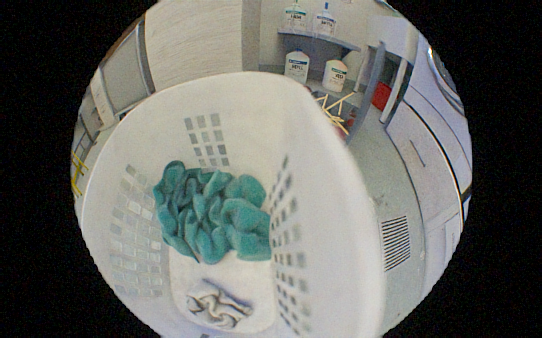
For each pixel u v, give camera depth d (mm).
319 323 52
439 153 205
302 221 129
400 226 284
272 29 639
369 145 513
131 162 177
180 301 150
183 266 221
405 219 297
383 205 342
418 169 348
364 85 920
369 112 735
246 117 265
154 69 397
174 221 227
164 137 258
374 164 447
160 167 275
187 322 99
